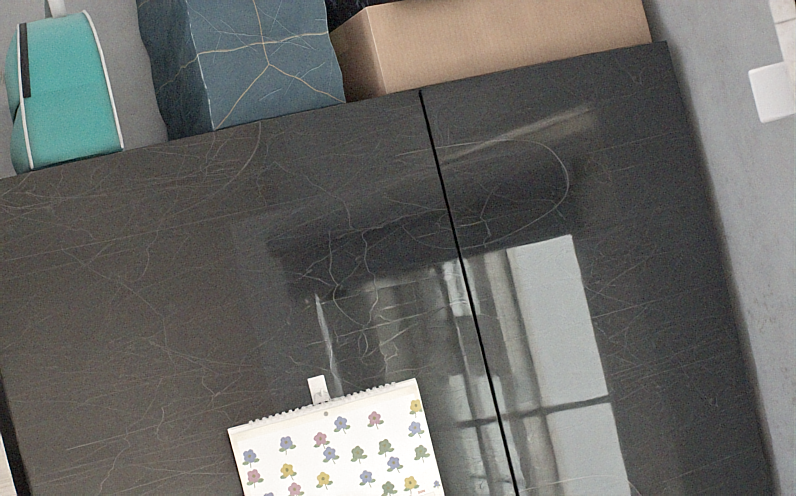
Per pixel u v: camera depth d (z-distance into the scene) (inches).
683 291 80.72
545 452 77.23
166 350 71.14
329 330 73.92
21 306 68.98
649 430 79.35
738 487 80.96
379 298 74.92
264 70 74.93
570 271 78.53
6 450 79.84
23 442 68.45
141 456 70.29
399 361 74.99
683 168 81.36
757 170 77.69
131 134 83.67
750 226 79.60
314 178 74.31
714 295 81.36
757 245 79.35
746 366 83.15
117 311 70.50
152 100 84.23
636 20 82.36
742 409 81.41
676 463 79.75
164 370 71.02
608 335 78.98
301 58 75.69
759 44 74.71
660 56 81.48
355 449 73.50
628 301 79.54
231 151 73.01
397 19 77.35
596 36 81.37
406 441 74.41
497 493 76.15
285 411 72.84
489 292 76.91
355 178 75.02
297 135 74.20
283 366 72.99
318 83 75.82
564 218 78.67
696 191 81.51
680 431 79.98
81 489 69.18
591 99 79.80
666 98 81.37
